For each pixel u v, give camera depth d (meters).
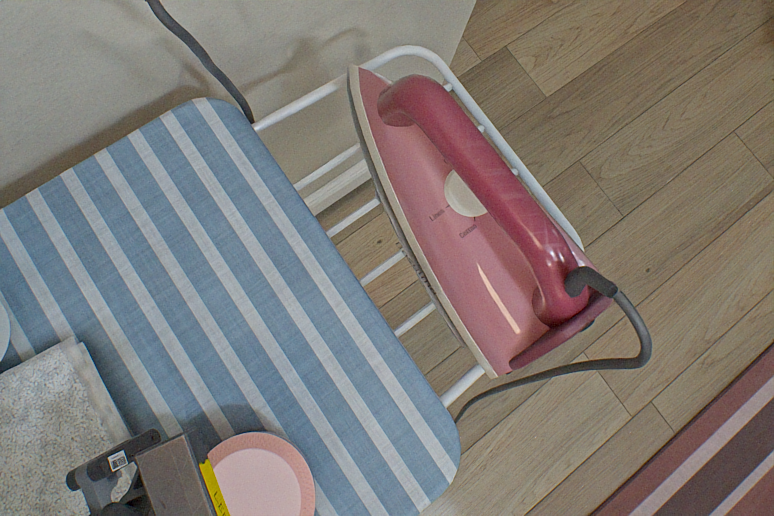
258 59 0.762
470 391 1.431
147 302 0.583
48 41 0.521
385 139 0.606
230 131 0.637
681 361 1.500
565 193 1.591
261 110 0.884
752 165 1.668
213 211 0.613
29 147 0.622
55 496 0.503
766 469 1.443
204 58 0.504
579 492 1.393
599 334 1.498
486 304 0.555
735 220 1.618
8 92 0.541
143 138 0.626
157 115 0.723
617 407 1.454
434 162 0.581
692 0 1.798
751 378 1.500
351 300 0.602
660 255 1.570
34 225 0.591
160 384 0.564
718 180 1.645
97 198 0.605
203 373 0.570
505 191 0.510
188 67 0.682
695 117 1.692
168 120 0.634
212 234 0.606
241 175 0.626
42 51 0.526
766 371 1.508
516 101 1.650
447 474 0.568
